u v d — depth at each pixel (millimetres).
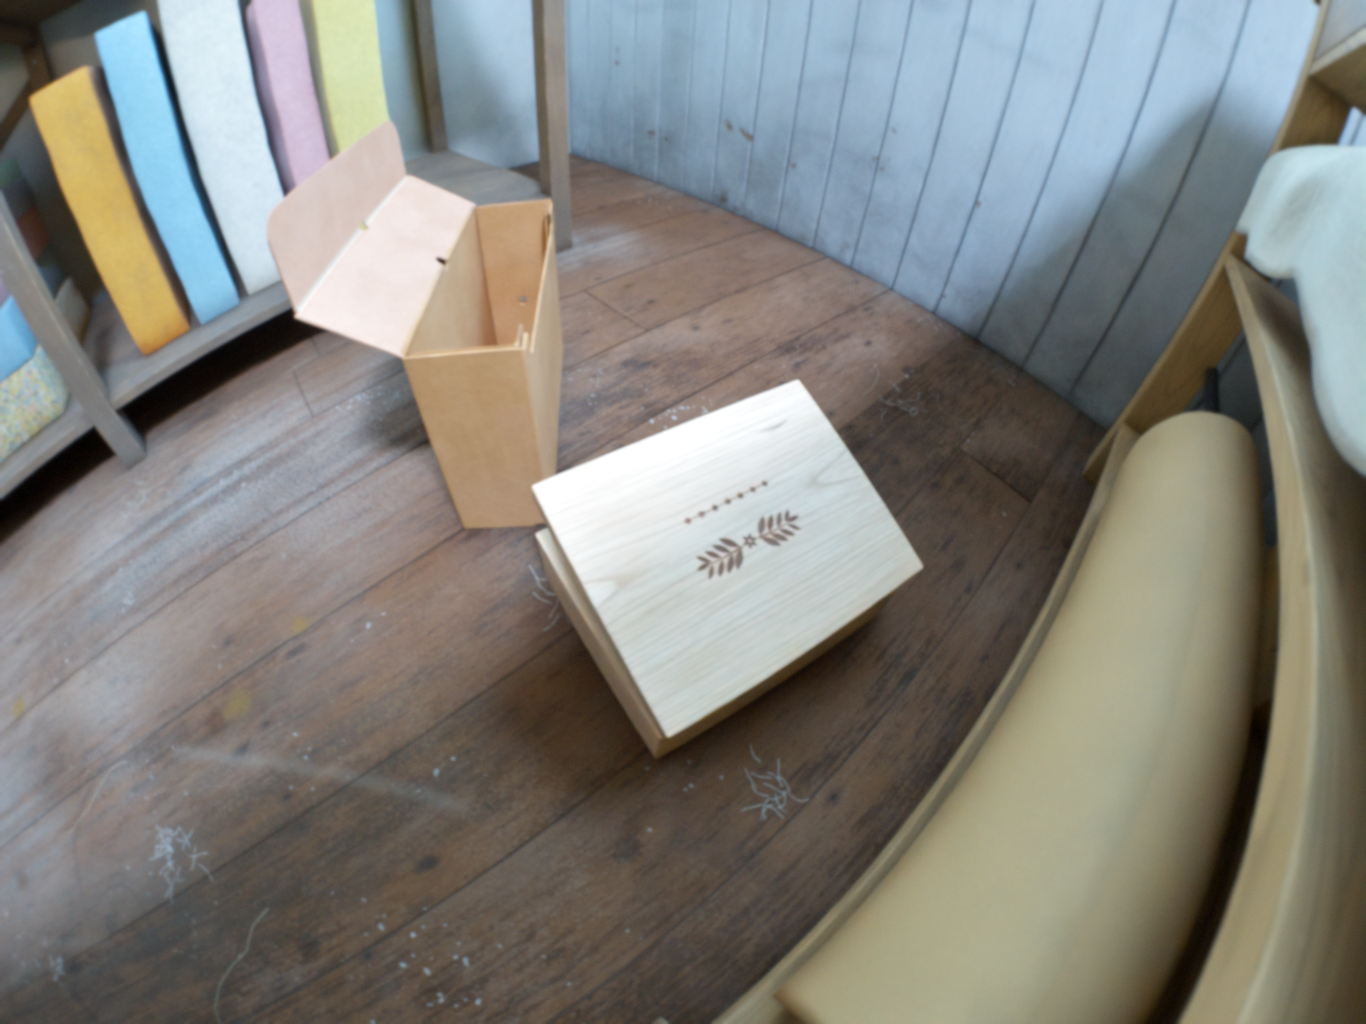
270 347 864
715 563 450
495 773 452
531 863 402
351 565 582
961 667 533
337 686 489
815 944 269
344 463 682
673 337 885
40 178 544
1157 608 232
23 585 490
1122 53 446
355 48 586
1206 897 235
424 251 526
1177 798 145
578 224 1183
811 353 879
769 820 436
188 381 804
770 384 818
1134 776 164
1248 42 273
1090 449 780
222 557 572
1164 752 165
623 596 423
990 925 147
